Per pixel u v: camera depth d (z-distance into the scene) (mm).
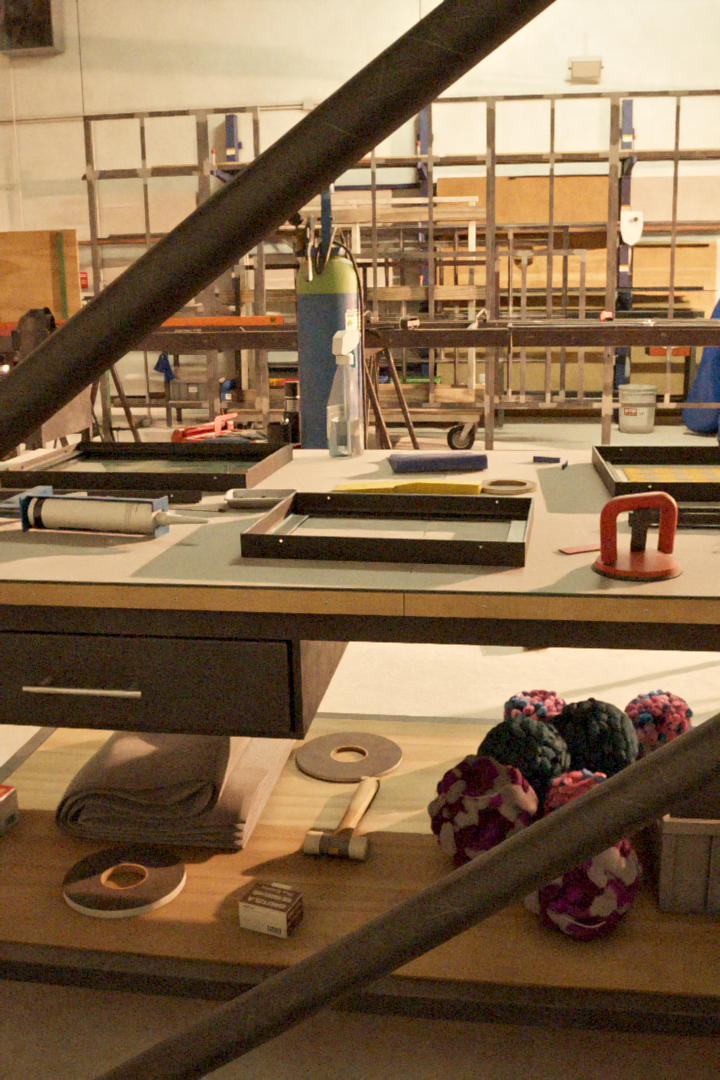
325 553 1487
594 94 6474
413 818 2035
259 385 7696
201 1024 309
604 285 9060
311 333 3744
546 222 8923
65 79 9428
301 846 1942
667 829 1667
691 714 2227
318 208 9383
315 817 2046
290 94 9182
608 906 1592
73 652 1470
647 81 8738
